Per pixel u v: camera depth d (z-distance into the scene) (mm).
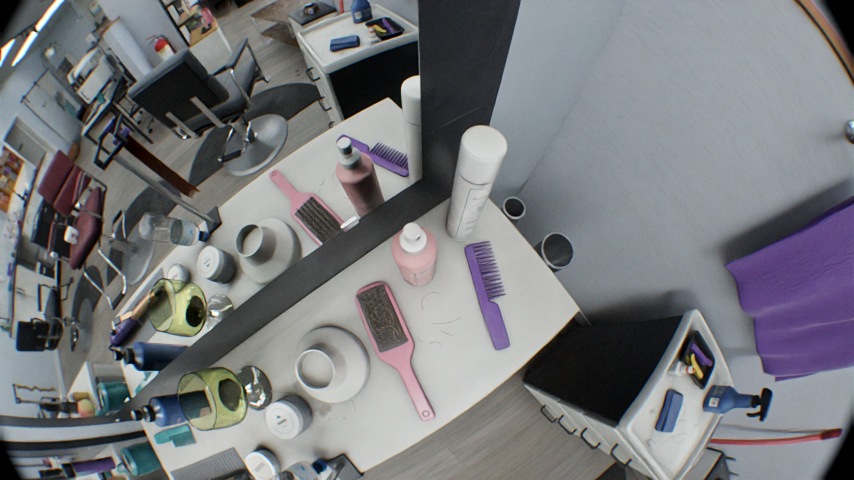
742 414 326
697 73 256
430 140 315
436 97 252
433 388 404
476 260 467
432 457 1030
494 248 482
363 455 362
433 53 197
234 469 326
